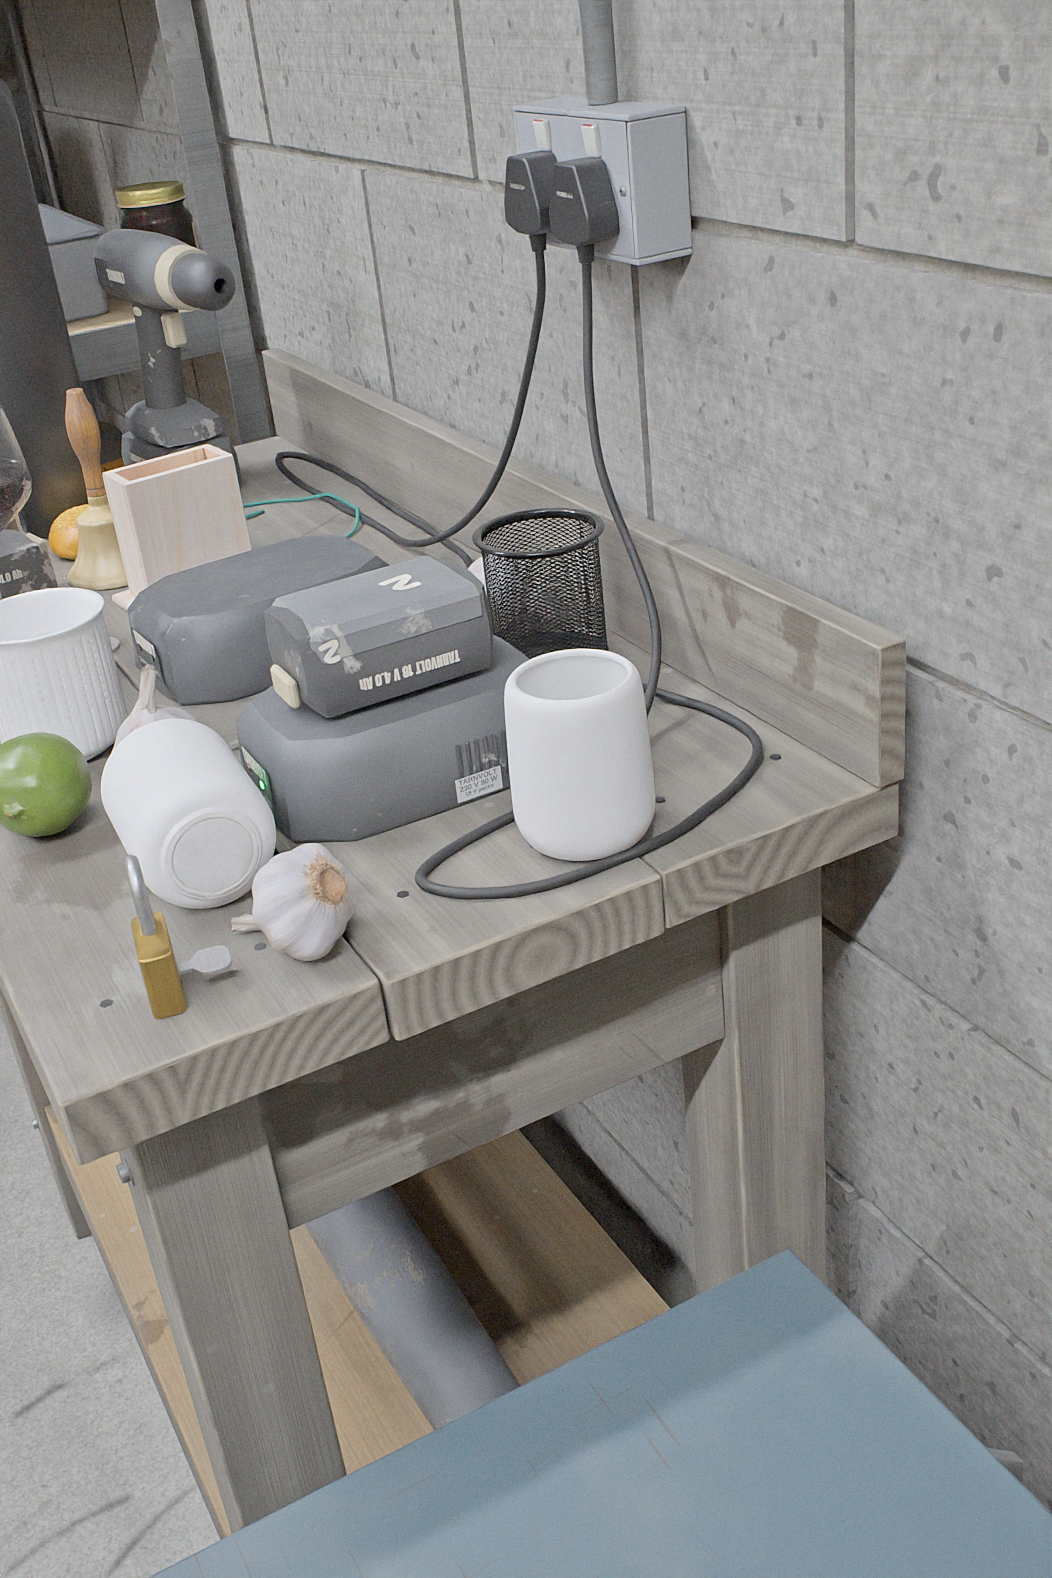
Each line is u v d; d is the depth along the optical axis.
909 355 0.834
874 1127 1.119
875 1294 1.194
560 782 0.841
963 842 0.924
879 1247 1.166
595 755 0.833
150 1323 1.464
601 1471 0.789
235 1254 0.869
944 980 0.985
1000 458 0.798
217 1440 0.917
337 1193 0.901
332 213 1.481
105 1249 1.555
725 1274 1.127
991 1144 0.996
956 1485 0.762
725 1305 0.874
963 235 0.773
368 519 1.408
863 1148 1.142
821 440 0.924
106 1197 1.620
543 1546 0.756
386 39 1.267
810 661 0.933
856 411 0.888
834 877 1.061
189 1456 1.376
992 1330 1.063
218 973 0.818
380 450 1.447
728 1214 1.089
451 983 0.816
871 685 0.887
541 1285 1.456
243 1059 0.776
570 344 1.155
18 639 1.065
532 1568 0.747
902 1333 1.176
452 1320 1.310
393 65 1.270
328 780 0.903
